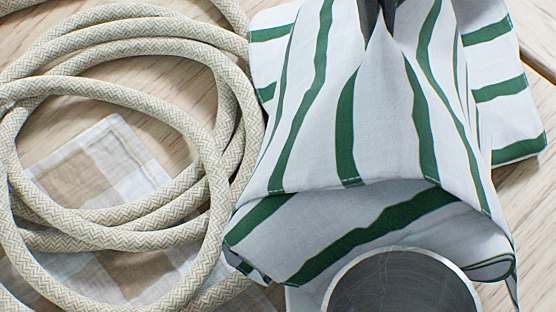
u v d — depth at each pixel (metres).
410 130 0.509
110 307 0.657
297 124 0.549
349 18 0.572
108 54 0.722
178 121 0.697
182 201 0.678
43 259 0.679
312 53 0.581
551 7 0.734
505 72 0.701
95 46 0.723
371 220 0.531
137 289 0.670
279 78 0.614
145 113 0.711
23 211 0.681
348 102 0.520
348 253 0.542
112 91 0.709
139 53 0.724
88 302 0.658
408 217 0.530
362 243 0.540
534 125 0.687
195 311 0.655
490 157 0.673
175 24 0.717
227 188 0.672
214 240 0.658
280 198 0.539
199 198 0.680
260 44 0.703
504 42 0.709
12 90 0.695
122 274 0.673
